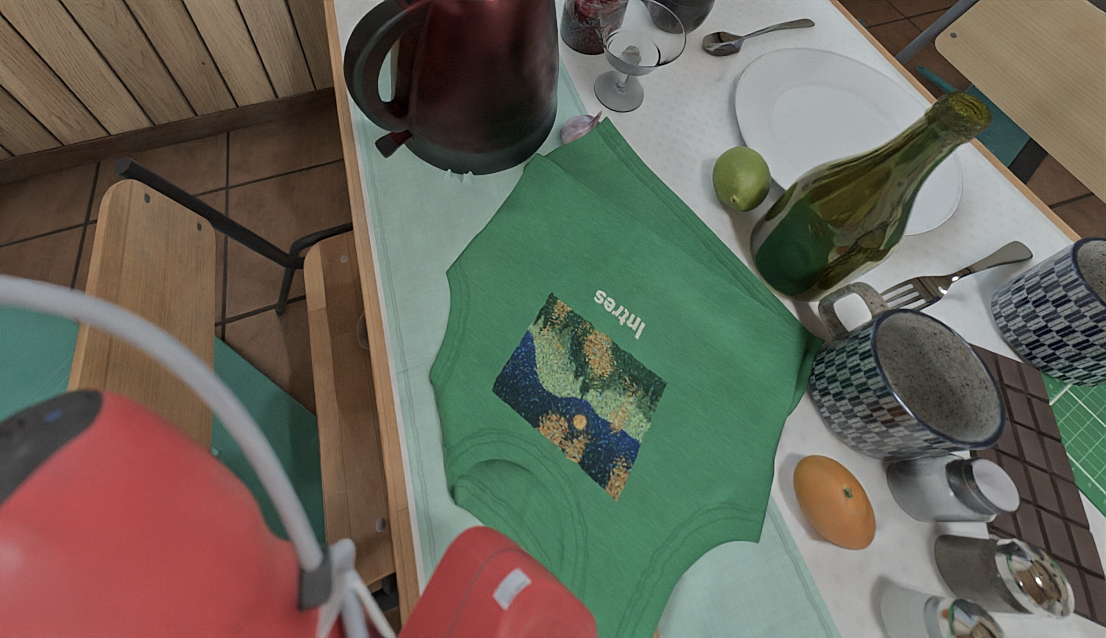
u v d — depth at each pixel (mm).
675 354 515
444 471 454
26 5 1044
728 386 499
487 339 516
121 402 198
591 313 536
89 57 1172
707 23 808
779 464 469
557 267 564
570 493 447
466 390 486
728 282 562
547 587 258
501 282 551
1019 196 644
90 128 1318
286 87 1426
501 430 470
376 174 626
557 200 602
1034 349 515
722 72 748
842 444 480
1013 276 583
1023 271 587
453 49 511
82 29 1120
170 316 537
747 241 593
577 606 268
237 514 199
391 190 614
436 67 531
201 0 1156
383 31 478
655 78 736
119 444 183
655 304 539
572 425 470
